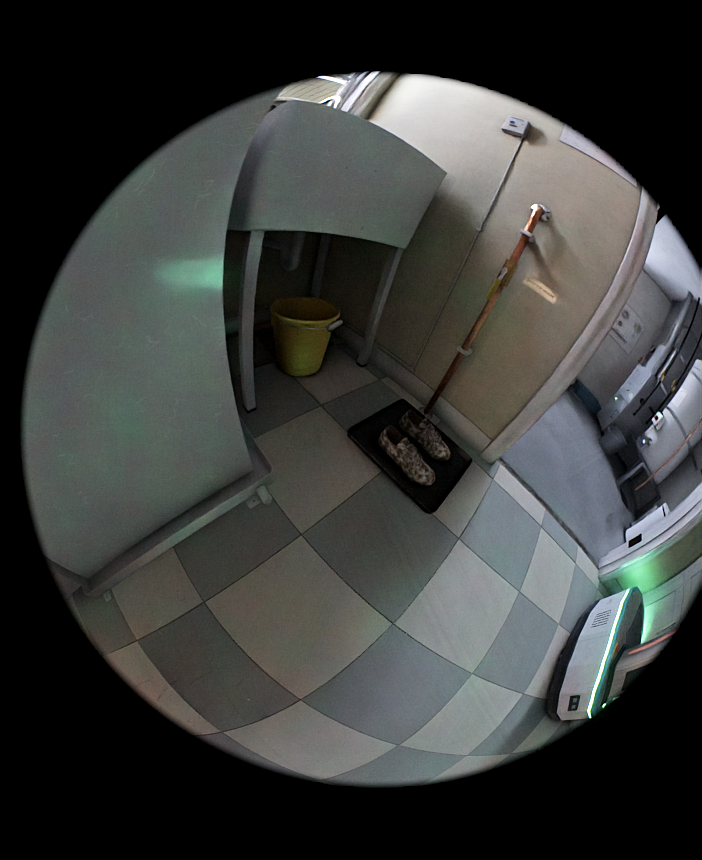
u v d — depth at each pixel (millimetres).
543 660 305
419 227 565
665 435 752
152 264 94
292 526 481
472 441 834
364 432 732
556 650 326
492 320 596
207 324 206
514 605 460
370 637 354
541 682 233
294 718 145
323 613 369
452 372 724
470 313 632
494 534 618
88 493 118
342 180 264
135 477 215
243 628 282
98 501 141
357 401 820
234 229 283
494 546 589
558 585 522
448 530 591
